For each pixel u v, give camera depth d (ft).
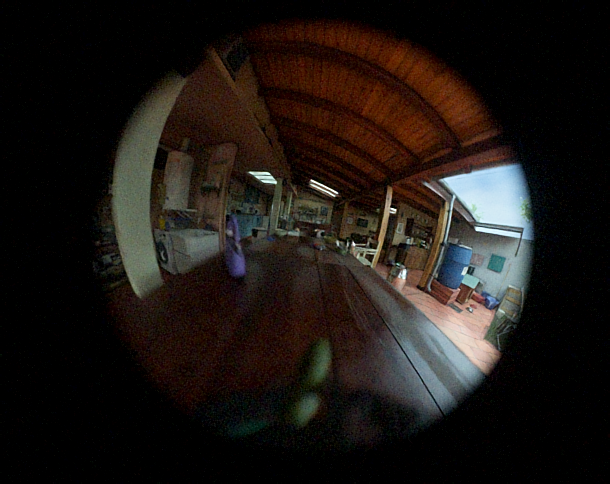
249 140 3.740
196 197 4.119
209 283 0.986
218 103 1.351
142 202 0.620
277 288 1.314
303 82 1.959
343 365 0.486
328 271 2.084
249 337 0.592
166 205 2.451
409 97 1.045
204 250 3.703
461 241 6.332
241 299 0.959
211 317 0.612
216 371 0.266
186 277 0.882
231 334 0.556
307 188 19.280
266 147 4.489
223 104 1.456
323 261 2.704
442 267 4.505
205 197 4.170
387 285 1.727
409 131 2.291
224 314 0.703
